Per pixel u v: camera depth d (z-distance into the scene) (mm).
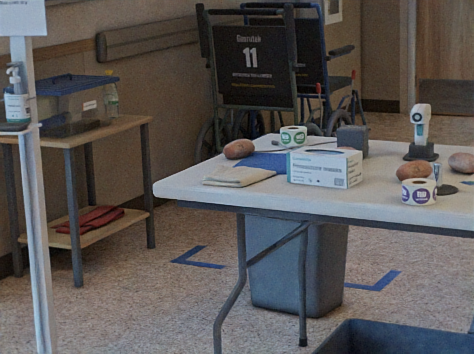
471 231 2558
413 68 7756
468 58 7555
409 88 7805
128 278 4388
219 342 3044
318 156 2811
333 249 3855
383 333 3275
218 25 5553
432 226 2604
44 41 4560
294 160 2855
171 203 5555
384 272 4344
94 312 4012
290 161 2862
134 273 4449
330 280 3879
